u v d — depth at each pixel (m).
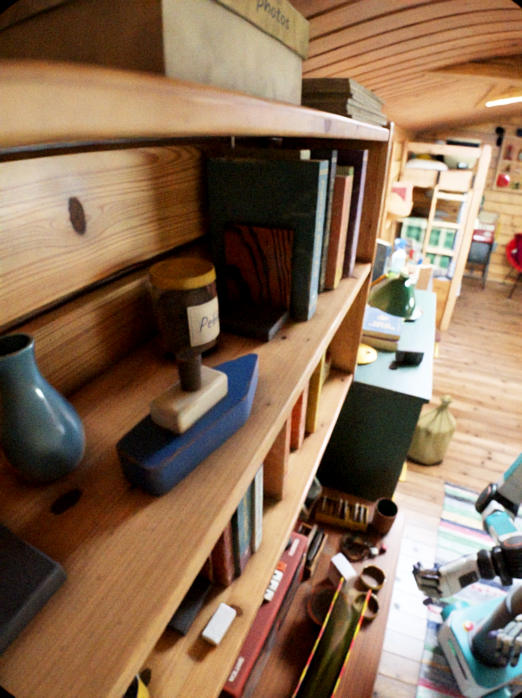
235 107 0.155
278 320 0.483
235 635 0.413
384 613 0.835
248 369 0.357
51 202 0.300
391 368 1.078
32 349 0.239
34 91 0.075
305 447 0.687
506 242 4.807
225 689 0.557
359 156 0.571
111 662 0.170
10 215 0.269
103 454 0.299
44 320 0.325
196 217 0.508
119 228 0.382
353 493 1.262
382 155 0.653
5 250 0.272
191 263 0.418
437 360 3.226
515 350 3.395
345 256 0.658
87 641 0.178
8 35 0.154
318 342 0.465
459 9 0.433
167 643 0.402
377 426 1.086
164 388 0.378
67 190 0.312
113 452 0.301
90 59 0.149
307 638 0.790
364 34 0.503
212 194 0.485
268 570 0.487
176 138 0.454
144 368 0.409
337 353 0.892
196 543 0.234
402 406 1.019
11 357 0.224
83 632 0.182
